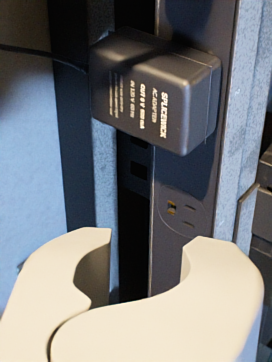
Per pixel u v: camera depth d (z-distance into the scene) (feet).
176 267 1.337
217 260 0.744
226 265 0.728
